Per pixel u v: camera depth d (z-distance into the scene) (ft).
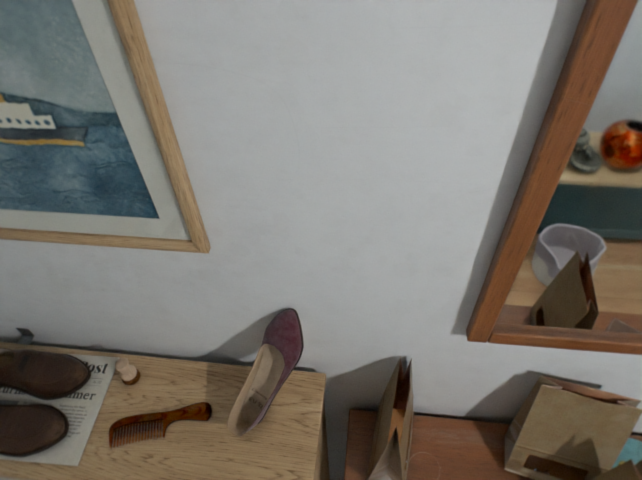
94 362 3.354
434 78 1.641
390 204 2.109
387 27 1.529
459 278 2.439
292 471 2.838
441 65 1.603
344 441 4.432
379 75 1.657
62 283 2.931
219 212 2.279
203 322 3.082
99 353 3.416
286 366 2.827
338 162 1.967
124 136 1.971
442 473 3.344
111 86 1.788
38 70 1.779
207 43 1.642
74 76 1.781
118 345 3.483
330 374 3.426
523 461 3.204
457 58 1.578
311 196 2.129
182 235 2.402
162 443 2.974
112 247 2.591
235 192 2.166
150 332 3.272
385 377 3.360
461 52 1.561
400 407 3.545
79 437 3.002
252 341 3.195
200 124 1.904
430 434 3.528
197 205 2.250
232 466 2.869
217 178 2.114
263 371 2.950
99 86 1.802
